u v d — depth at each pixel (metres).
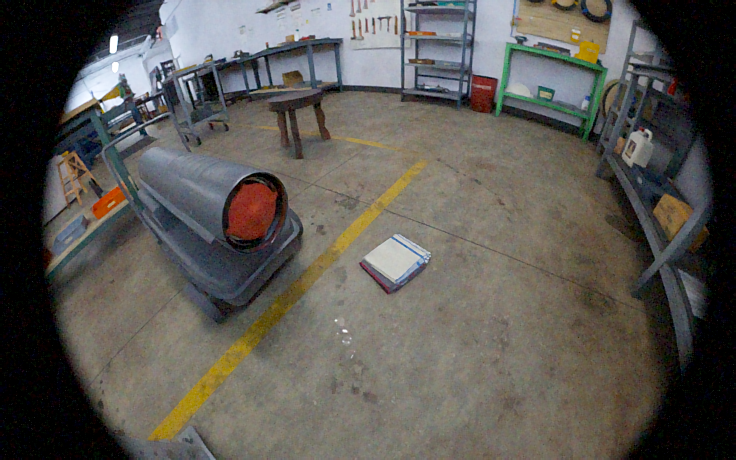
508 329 0.641
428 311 0.715
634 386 0.400
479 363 0.576
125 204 0.916
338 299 0.760
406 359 0.605
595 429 0.357
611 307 0.627
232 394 0.508
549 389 0.482
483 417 0.463
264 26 3.429
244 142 1.998
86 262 0.864
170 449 0.256
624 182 0.922
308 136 1.917
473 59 2.328
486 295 0.741
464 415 0.475
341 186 1.269
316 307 0.738
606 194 1.189
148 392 0.452
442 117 2.217
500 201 1.130
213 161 0.506
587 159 1.600
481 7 1.857
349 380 0.564
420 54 2.625
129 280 0.789
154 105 9.705
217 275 0.552
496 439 0.415
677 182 0.893
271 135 2.052
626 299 0.635
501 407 0.474
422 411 0.494
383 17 2.443
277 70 4.034
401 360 0.603
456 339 0.638
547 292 0.721
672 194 0.734
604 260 0.794
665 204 0.594
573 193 1.189
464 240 0.937
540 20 1.604
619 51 1.289
